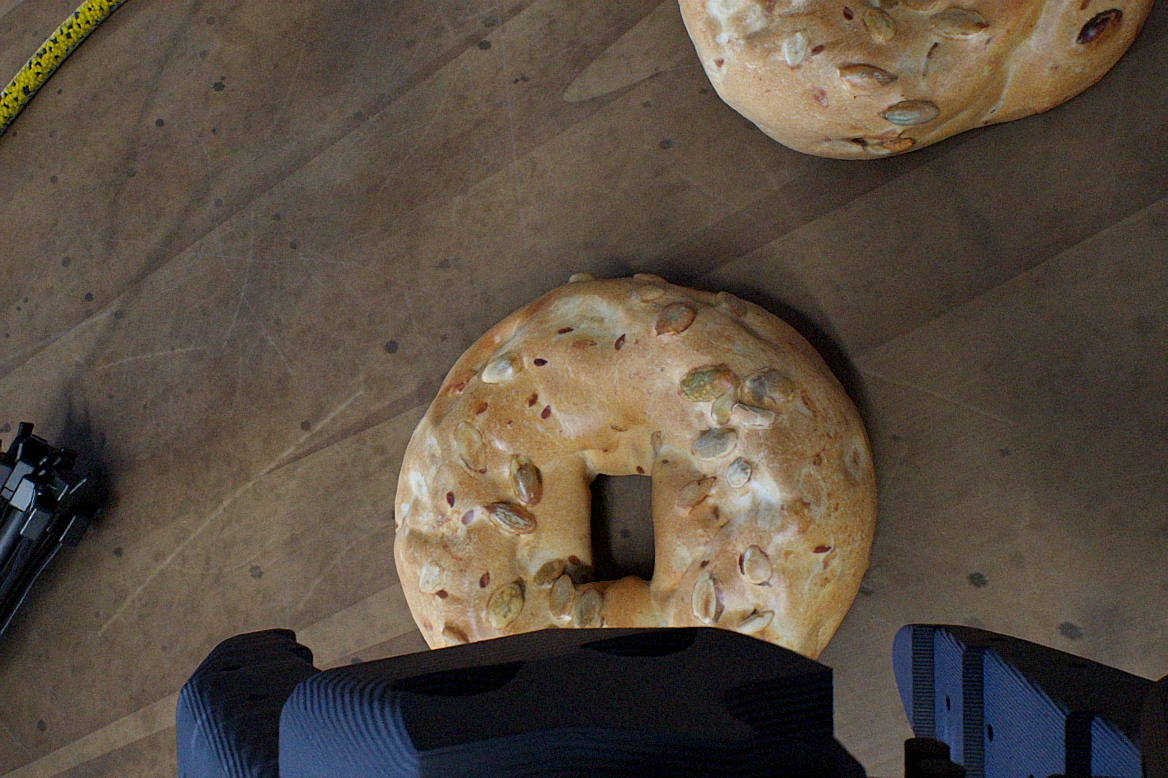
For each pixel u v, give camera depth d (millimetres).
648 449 215
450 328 265
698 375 200
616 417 215
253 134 314
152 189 327
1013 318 207
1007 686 96
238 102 320
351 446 269
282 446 278
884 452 211
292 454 276
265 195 305
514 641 62
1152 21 210
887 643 202
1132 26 198
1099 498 193
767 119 222
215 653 108
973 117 209
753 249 235
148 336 311
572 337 217
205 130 323
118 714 279
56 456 295
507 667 52
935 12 209
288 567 267
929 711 113
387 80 296
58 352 326
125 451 303
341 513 265
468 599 213
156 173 328
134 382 308
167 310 310
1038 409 201
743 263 235
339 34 309
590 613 204
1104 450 194
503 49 281
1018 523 198
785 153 238
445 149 280
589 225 255
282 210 300
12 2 386
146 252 320
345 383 275
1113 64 202
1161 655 183
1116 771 79
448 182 277
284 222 299
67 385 320
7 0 388
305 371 282
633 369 209
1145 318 197
